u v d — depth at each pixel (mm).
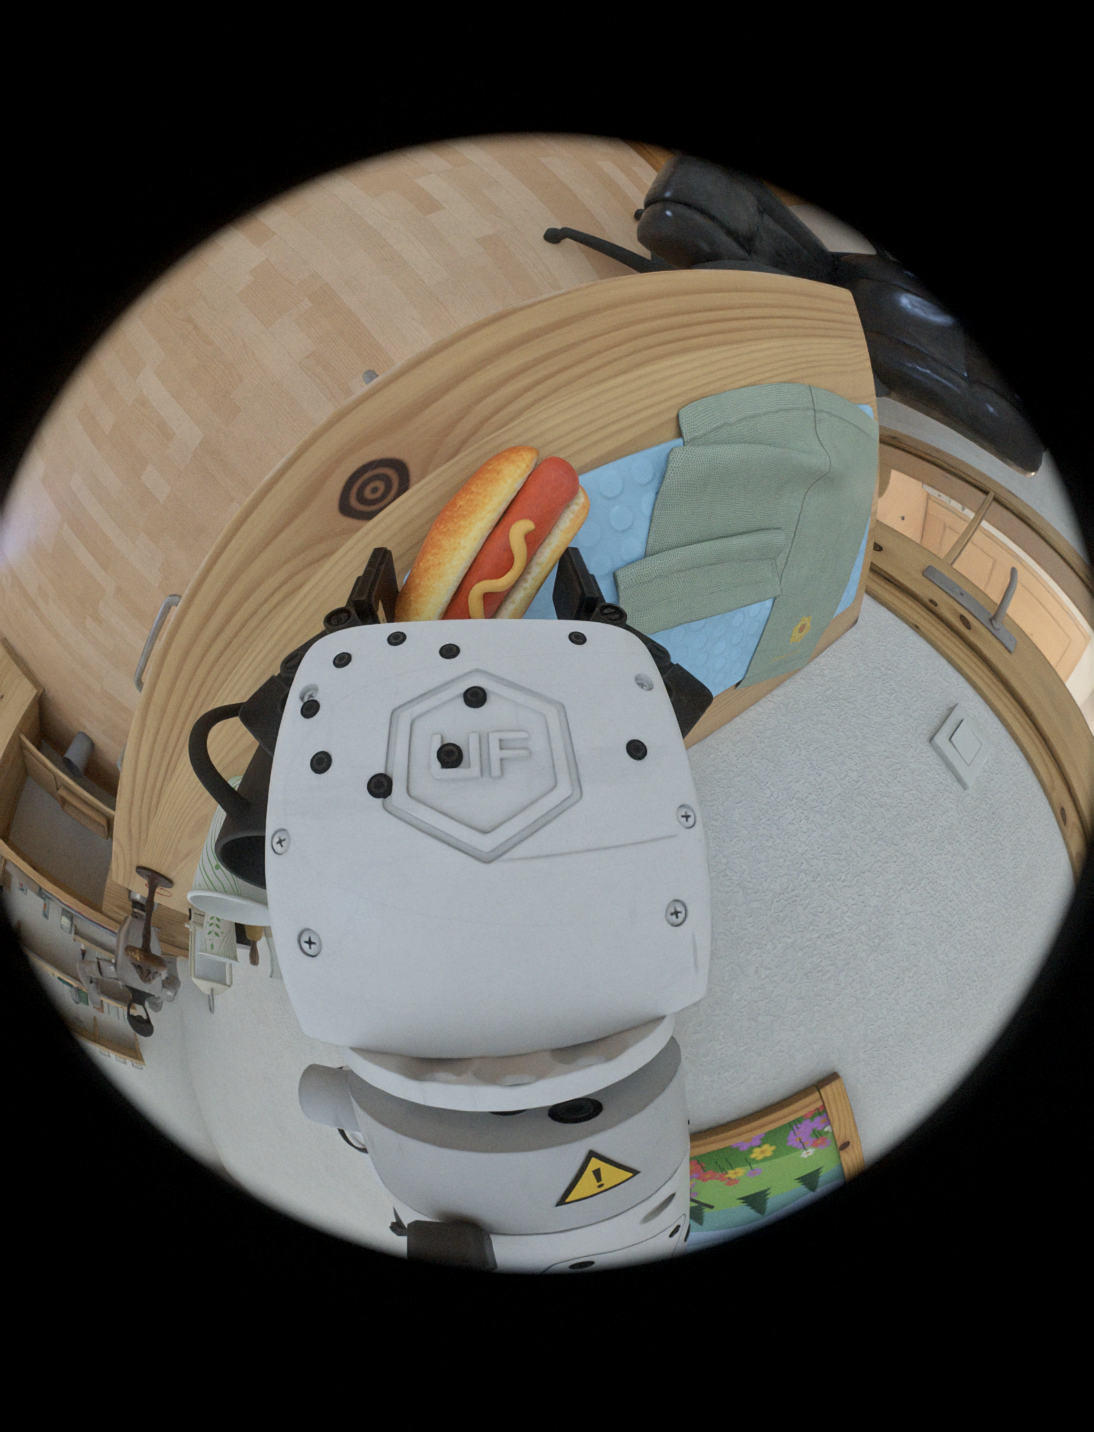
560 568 144
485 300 445
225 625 136
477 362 98
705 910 54
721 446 137
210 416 388
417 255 281
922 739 226
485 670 76
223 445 469
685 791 67
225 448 478
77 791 512
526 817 58
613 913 50
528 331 91
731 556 192
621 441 140
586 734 70
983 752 152
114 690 678
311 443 100
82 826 582
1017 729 113
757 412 129
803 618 277
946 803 176
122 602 540
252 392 410
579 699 75
